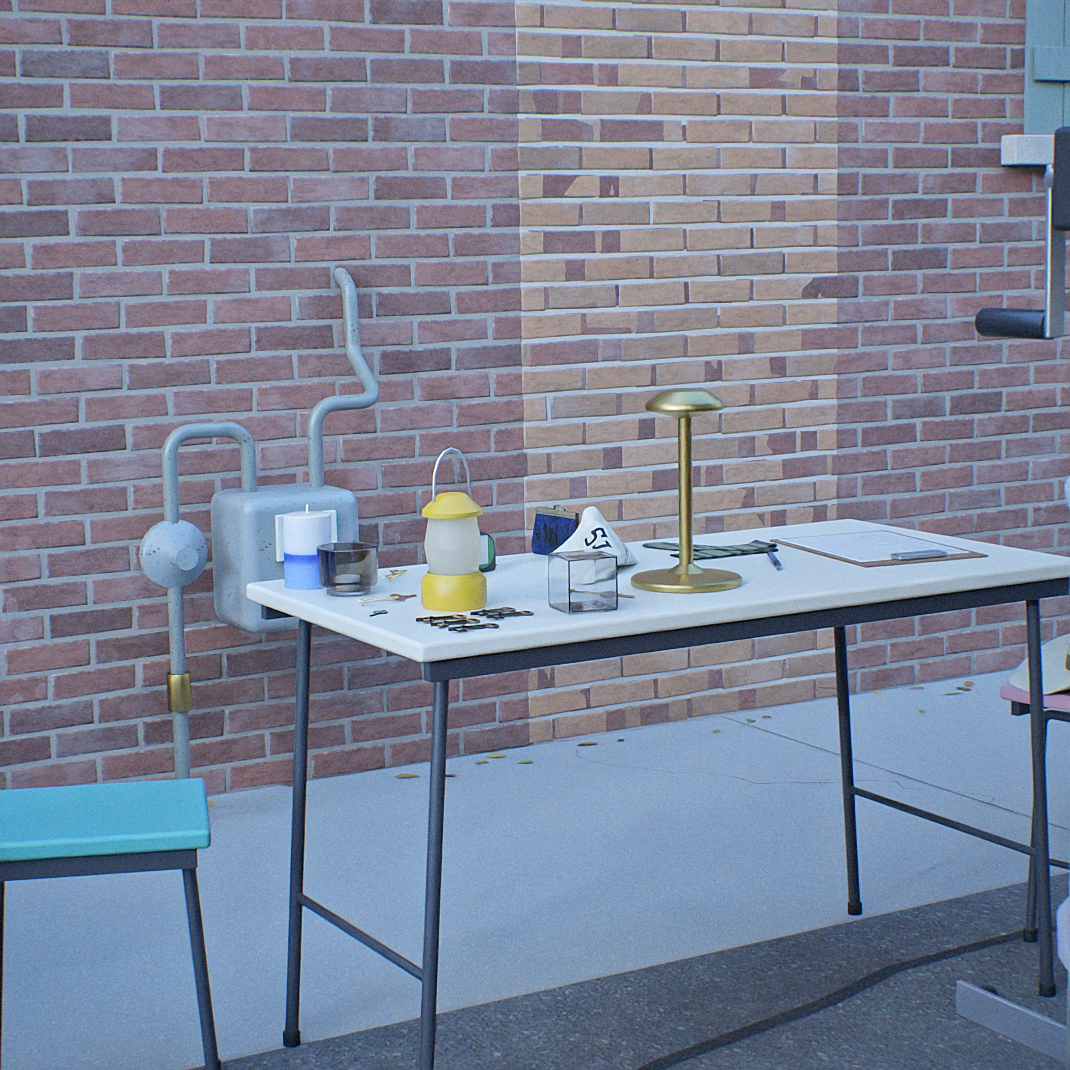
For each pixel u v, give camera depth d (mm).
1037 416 6076
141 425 4750
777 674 5715
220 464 4855
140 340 4727
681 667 5554
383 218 4987
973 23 5799
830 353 5682
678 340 5435
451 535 3085
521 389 5223
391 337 5032
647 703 5518
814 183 5593
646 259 5360
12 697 4674
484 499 5207
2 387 4587
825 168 5605
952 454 5933
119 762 4815
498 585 3311
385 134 4965
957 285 5873
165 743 4868
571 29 5181
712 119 5413
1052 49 5907
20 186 4556
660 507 5465
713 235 5451
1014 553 3529
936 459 5905
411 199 5021
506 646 2934
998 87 5866
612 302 5325
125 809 3122
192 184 4745
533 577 3379
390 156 4979
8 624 4652
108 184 4651
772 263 5554
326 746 5071
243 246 4822
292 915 3402
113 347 4698
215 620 4895
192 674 4878
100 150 4635
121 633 4785
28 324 4600
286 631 4985
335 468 5001
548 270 5224
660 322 5402
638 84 5290
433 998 3011
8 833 3009
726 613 3114
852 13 5595
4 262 4557
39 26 4536
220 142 4770
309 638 3359
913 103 5726
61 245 4615
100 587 4747
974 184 5863
